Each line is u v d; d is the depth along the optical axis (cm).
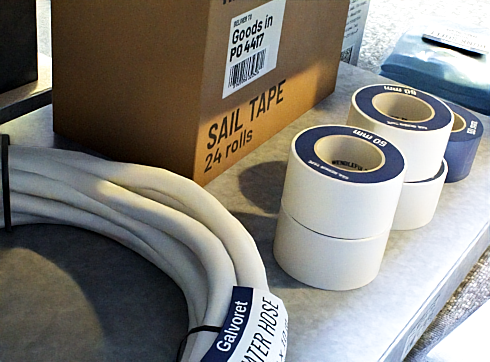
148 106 68.0
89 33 68.1
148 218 56.7
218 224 54.7
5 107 79.5
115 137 71.9
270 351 45.0
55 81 73.0
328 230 58.7
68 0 67.7
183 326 55.9
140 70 66.8
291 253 61.3
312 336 56.7
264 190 72.4
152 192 60.3
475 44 114.7
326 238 58.8
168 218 55.6
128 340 54.0
